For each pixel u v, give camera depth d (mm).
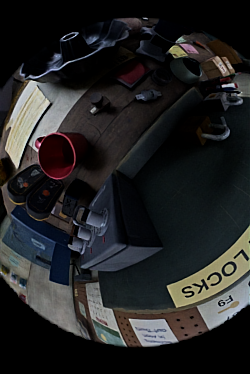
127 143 225
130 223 96
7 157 95
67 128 163
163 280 66
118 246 63
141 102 180
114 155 231
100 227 88
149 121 209
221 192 76
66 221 280
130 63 102
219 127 88
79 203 268
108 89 144
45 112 115
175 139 194
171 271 68
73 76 79
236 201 57
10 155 98
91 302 121
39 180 146
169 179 152
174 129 217
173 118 201
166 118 198
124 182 195
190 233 82
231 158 77
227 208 63
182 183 127
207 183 95
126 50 73
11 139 80
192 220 89
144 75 130
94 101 113
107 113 176
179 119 205
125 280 95
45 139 92
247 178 53
